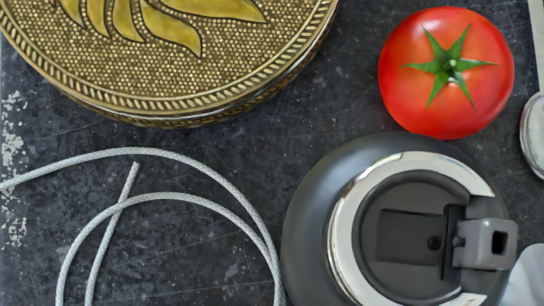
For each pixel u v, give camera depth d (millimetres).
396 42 492
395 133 361
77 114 526
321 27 455
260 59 453
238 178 523
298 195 358
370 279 303
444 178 306
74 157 521
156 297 516
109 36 452
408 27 492
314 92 528
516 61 530
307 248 350
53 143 525
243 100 475
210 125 526
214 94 452
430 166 306
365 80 529
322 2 455
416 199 310
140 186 522
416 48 486
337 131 526
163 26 452
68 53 451
